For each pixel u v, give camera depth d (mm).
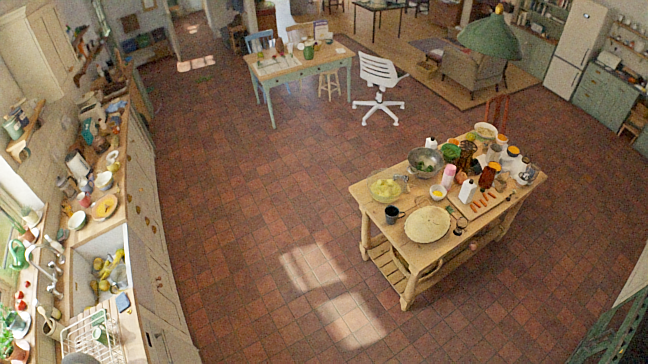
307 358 1937
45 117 1485
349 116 3894
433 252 1609
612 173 3651
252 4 4457
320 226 2721
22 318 779
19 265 913
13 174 1021
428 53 4937
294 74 3284
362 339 2078
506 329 2191
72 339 966
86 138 1861
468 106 4329
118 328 1080
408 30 6418
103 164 1795
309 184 3049
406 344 2079
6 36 930
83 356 811
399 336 2117
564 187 3354
